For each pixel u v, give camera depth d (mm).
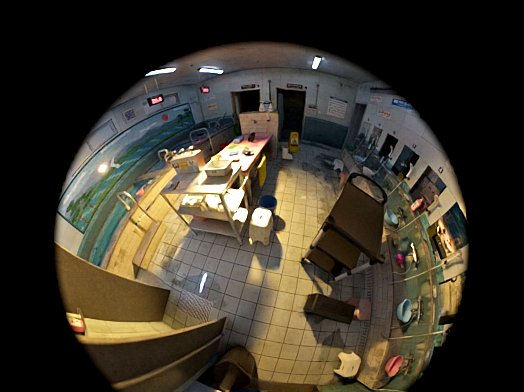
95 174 736
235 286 1412
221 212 1173
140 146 1578
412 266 789
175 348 396
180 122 2297
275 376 903
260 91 2022
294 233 1684
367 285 1284
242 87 1886
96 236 1182
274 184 2163
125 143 1112
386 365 446
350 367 698
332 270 1286
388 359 489
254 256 1566
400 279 876
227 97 2271
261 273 1468
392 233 1074
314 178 2248
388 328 689
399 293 809
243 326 1205
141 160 1838
